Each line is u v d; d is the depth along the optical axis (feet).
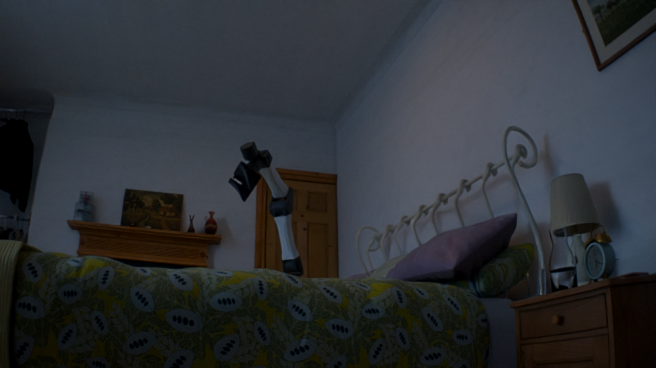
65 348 3.121
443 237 5.671
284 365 3.673
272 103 13.376
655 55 4.034
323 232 13.533
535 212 5.960
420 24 9.719
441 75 8.768
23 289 3.142
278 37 10.452
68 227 10.999
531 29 6.213
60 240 10.803
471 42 7.797
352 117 13.437
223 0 9.104
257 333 3.741
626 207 4.422
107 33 9.699
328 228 13.623
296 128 14.356
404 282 4.726
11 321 2.969
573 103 5.369
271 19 9.815
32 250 4.119
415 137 9.622
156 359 3.353
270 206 6.597
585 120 5.151
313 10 9.579
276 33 10.305
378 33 10.380
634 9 4.265
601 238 3.594
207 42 10.464
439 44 8.909
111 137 12.239
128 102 12.666
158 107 12.987
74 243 10.930
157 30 9.844
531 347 4.073
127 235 11.305
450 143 8.287
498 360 4.672
